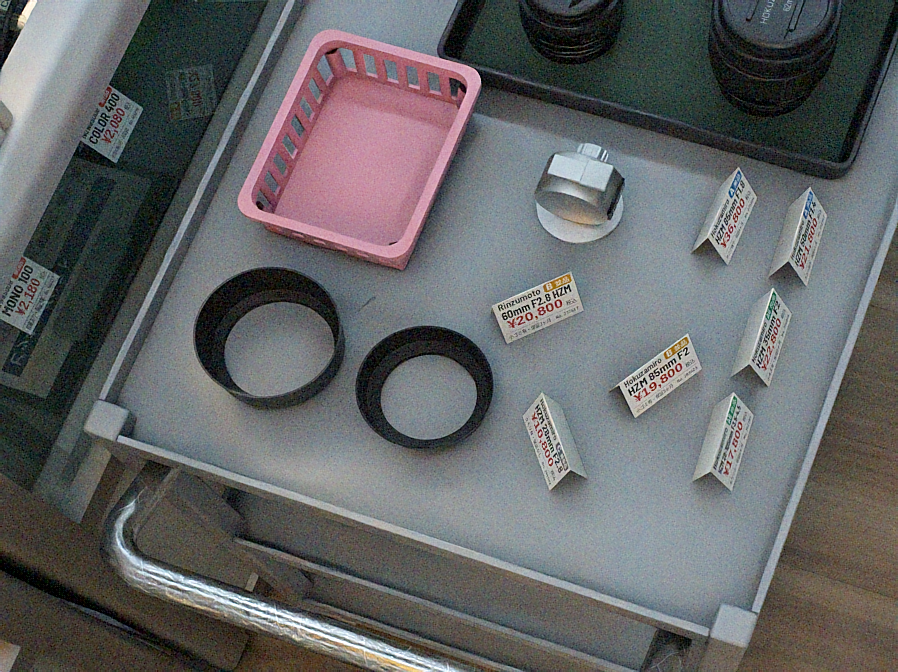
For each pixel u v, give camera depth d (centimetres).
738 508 102.3
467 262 108.7
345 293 108.8
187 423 106.9
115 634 138.7
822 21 100.0
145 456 106.7
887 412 182.8
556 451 101.4
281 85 113.8
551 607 133.3
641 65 111.4
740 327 105.8
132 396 107.8
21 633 119.9
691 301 106.6
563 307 106.1
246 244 110.4
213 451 106.2
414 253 109.2
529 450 104.5
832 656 175.3
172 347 108.6
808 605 177.1
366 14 115.0
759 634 176.6
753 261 107.1
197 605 101.5
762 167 109.1
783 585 178.0
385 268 109.1
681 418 104.3
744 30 100.3
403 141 111.3
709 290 106.8
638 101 110.6
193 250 110.6
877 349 185.1
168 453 104.5
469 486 104.1
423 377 106.6
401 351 106.4
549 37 108.7
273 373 107.5
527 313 105.3
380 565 135.5
